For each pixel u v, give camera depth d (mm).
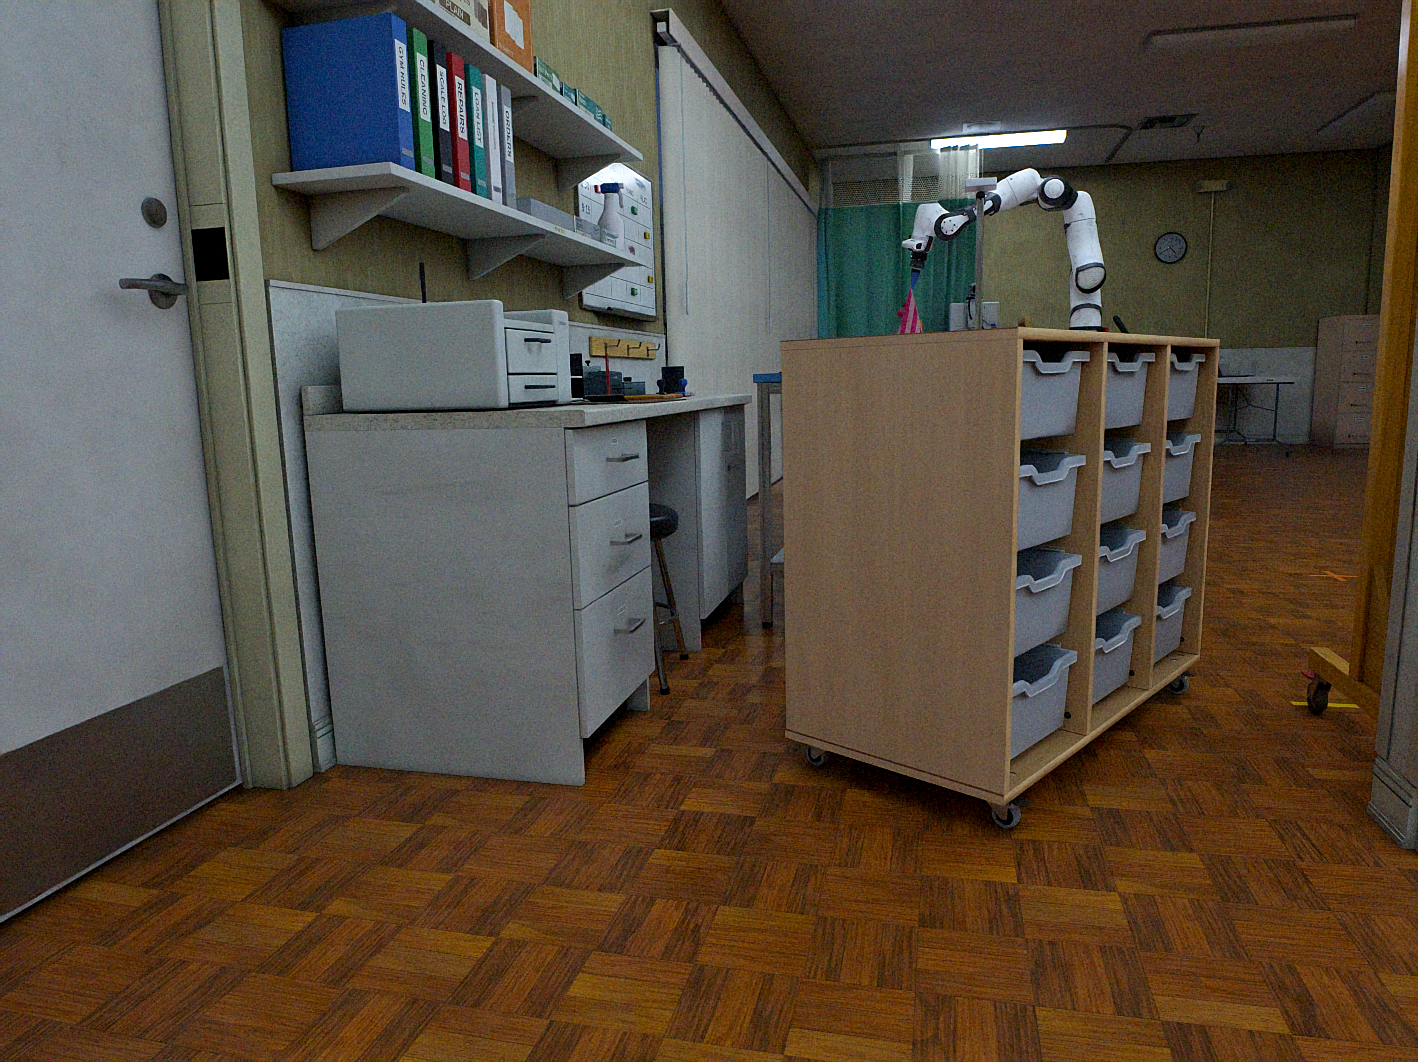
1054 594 1729
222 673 1847
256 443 1785
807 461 1782
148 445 1664
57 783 1493
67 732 1510
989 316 8324
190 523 1763
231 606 1847
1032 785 1833
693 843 1639
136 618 1644
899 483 1645
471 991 1246
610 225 3198
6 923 1420
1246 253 9697
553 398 2055
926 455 1600
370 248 2150
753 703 2345
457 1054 1127
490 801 1824
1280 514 5137
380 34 1777
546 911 1436
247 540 1811
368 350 1863
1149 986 1217
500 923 1406
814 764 1956
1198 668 2521
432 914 1433
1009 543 1515
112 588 1594
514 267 2879
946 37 6057
